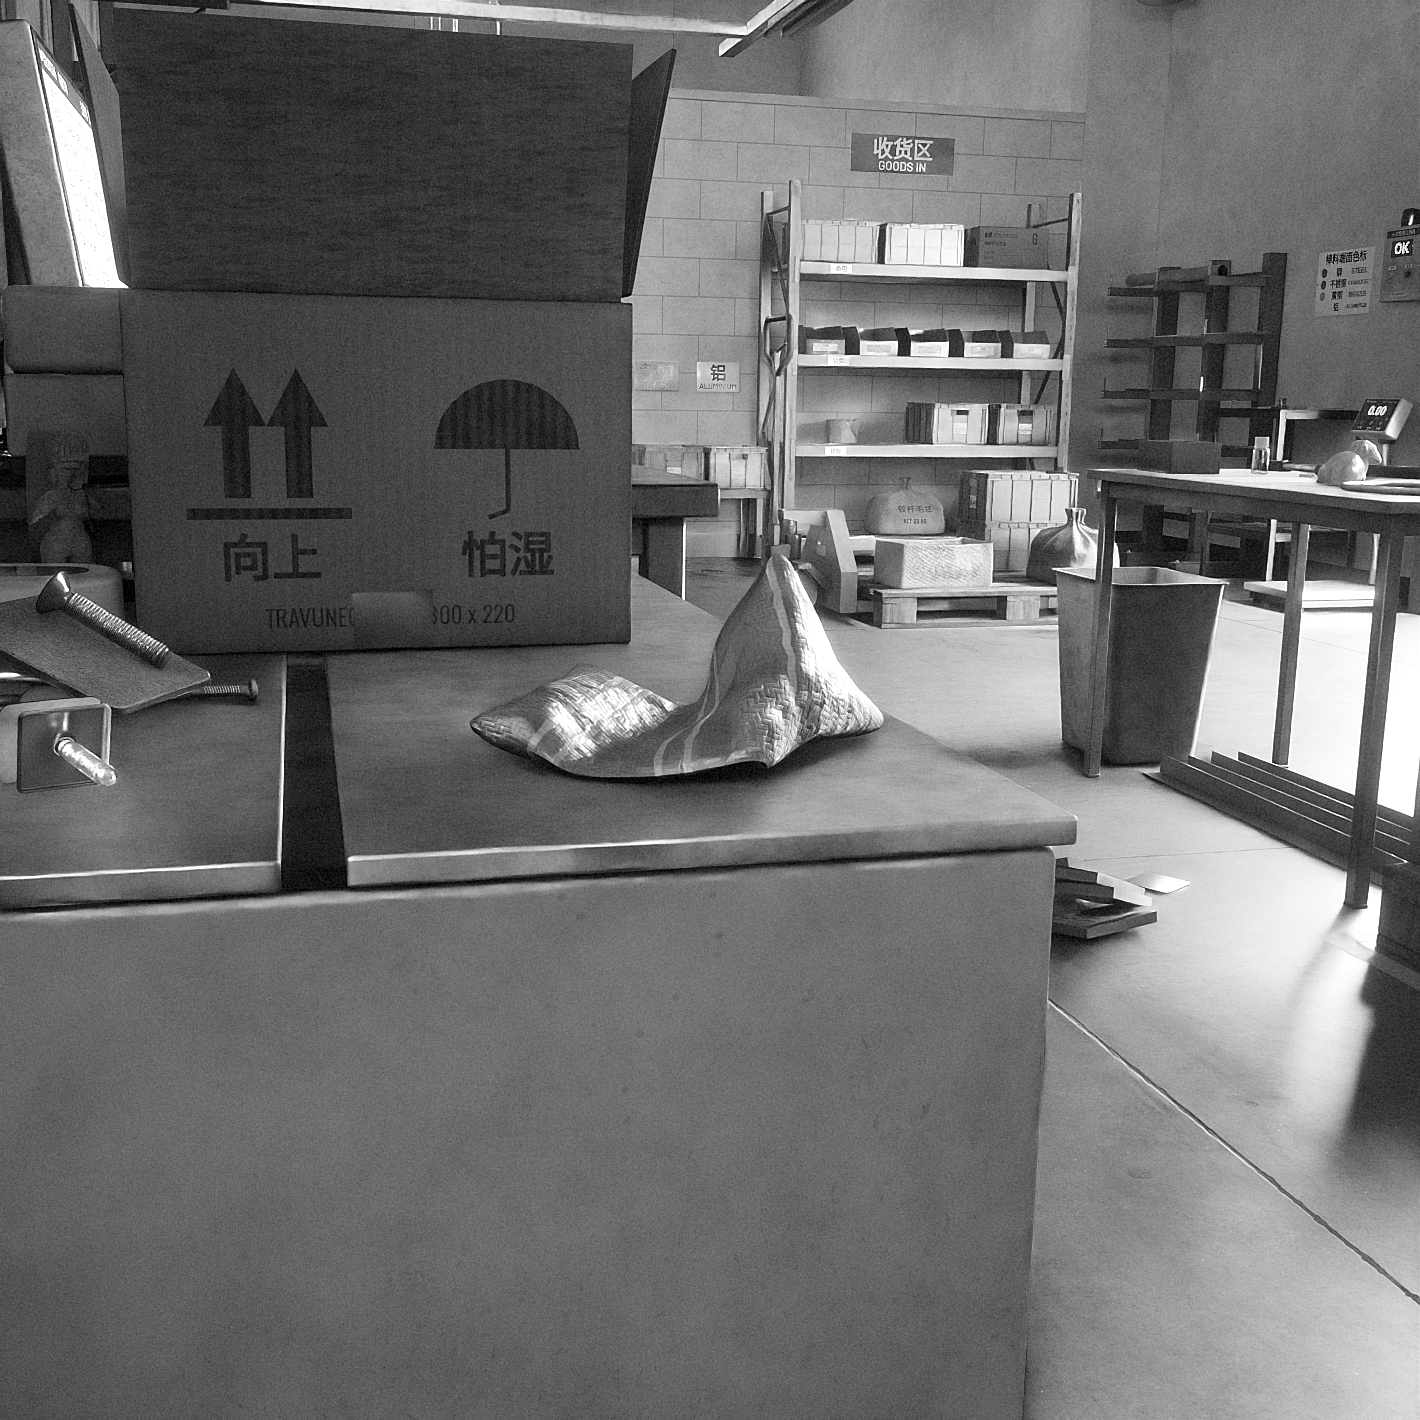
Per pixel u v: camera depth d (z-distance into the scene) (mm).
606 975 589
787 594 689
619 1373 622
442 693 848
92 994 544
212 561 946
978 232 8434
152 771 669
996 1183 647
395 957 568
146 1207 564
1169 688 3997
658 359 8582
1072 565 6470
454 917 570
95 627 779
